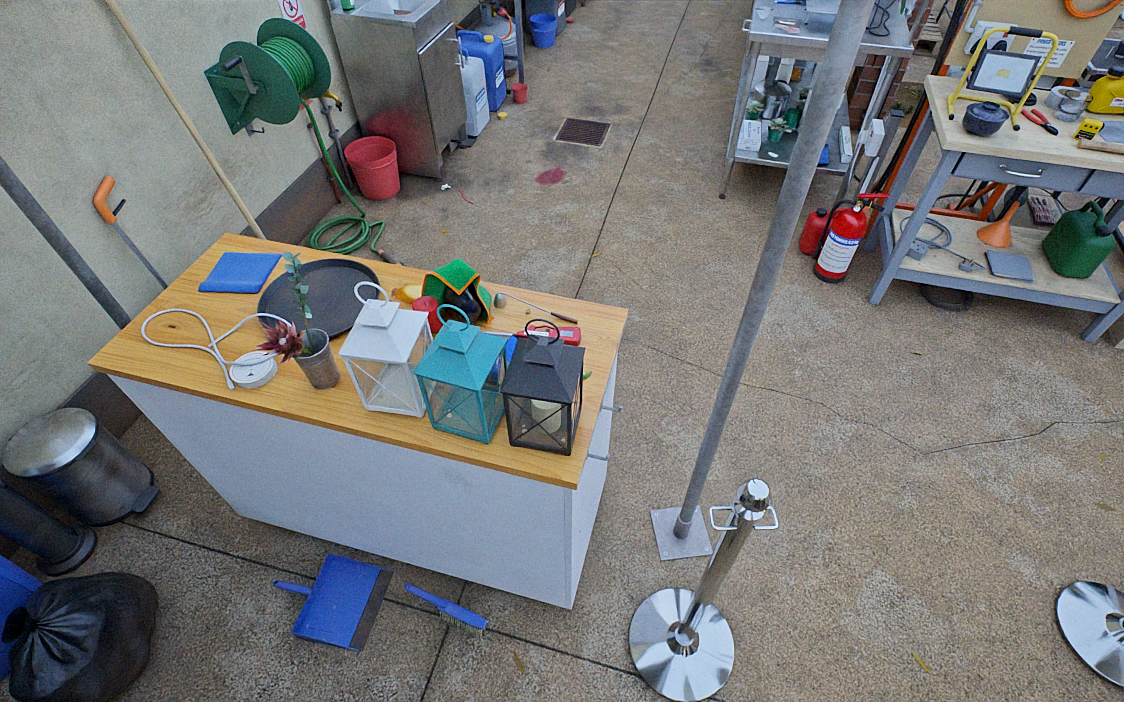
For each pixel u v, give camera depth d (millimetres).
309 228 3106
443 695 1688
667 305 2756
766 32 2644
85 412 1897
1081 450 2241
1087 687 1709
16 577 1668
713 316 2709
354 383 1207
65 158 1880
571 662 1747
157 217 2239
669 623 1775
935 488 2132
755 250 3027
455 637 1791
